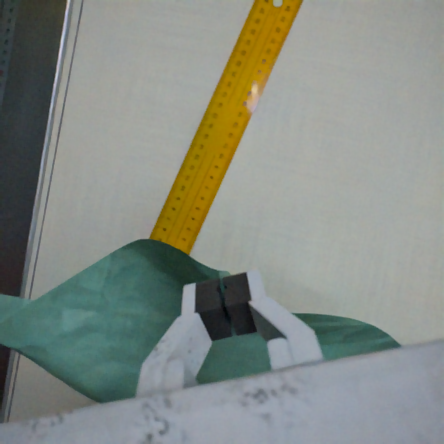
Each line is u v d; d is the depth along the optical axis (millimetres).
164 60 265
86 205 275
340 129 249
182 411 67
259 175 257
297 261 254
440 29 239
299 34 252
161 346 93
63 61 276
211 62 260
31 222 275
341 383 63
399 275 243
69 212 277
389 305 244
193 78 262
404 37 242
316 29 250
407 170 243
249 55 253
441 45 239
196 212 255
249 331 109
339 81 248
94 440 67
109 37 271
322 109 250
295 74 252
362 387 61
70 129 276
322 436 56
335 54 248
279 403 63
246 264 259
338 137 249
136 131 269
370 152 246
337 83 248
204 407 66
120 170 271
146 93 267
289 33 253
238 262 259
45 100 272
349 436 55
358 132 247
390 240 244
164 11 265
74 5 274
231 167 259
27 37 273
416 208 242
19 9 274
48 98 272
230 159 253
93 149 274
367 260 246
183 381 81
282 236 255
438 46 239
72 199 277
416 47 241
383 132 245
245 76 253
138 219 269
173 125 264
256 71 252
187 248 256
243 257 259
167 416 67
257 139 256
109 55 271
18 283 277
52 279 280
